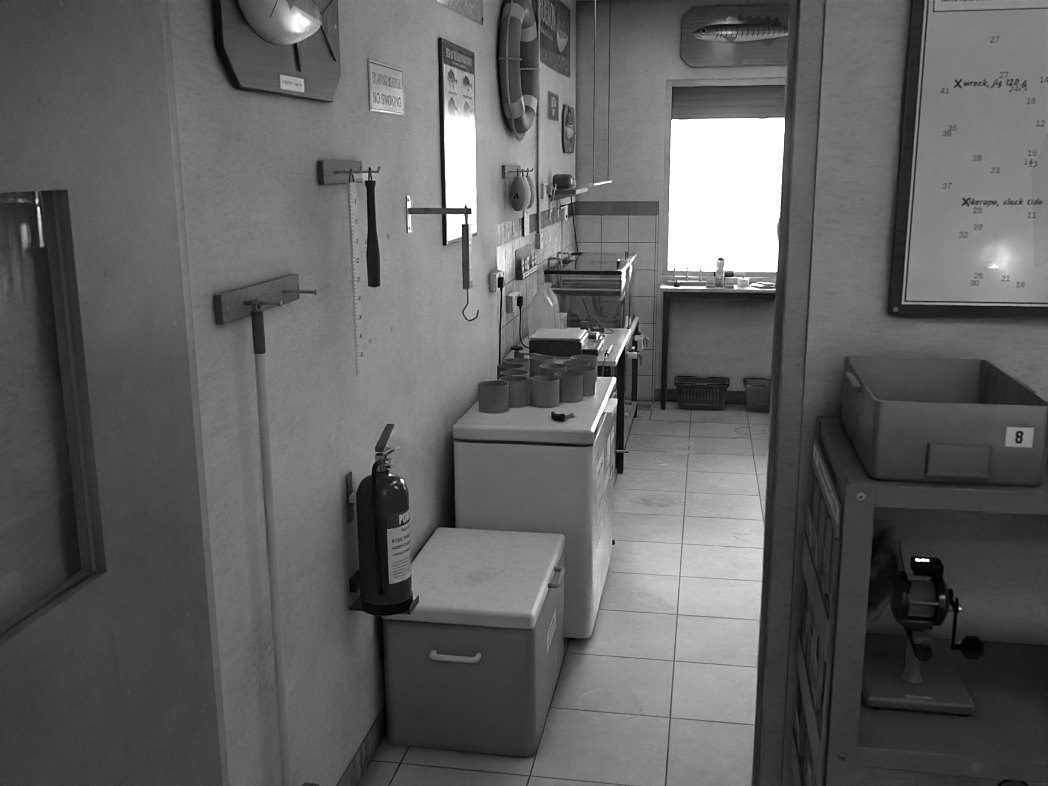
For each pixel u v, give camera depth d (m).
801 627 1.634
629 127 7.423
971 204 1.461
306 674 2.603
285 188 2.374
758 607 4.204
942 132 1.447
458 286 4.078
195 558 1.784
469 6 4.091
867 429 1.280
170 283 1.670
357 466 2.940
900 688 1.420
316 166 2.558
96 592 1.483
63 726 1.412
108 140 1.480
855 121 1.478
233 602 2.177
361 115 2.876
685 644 3.886
